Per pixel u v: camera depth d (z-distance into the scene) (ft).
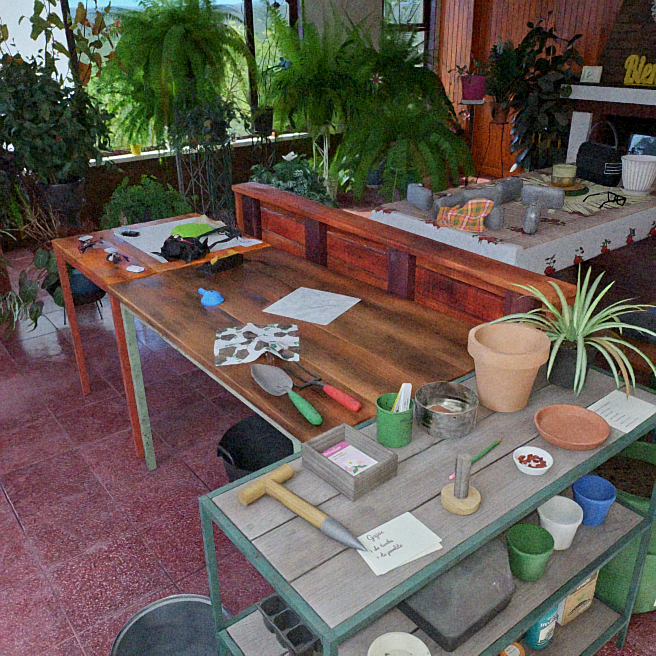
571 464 4.095
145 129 16.318
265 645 4.188
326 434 4.162
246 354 5.710
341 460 4.068
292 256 8.219
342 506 3.772
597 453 4.193
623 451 6.436
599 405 4.712
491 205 8.863
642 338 7.963
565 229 8.900
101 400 9.852
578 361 4.389
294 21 20.111
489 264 6.337
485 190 9.747
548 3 20.318
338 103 15.193
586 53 19.785
